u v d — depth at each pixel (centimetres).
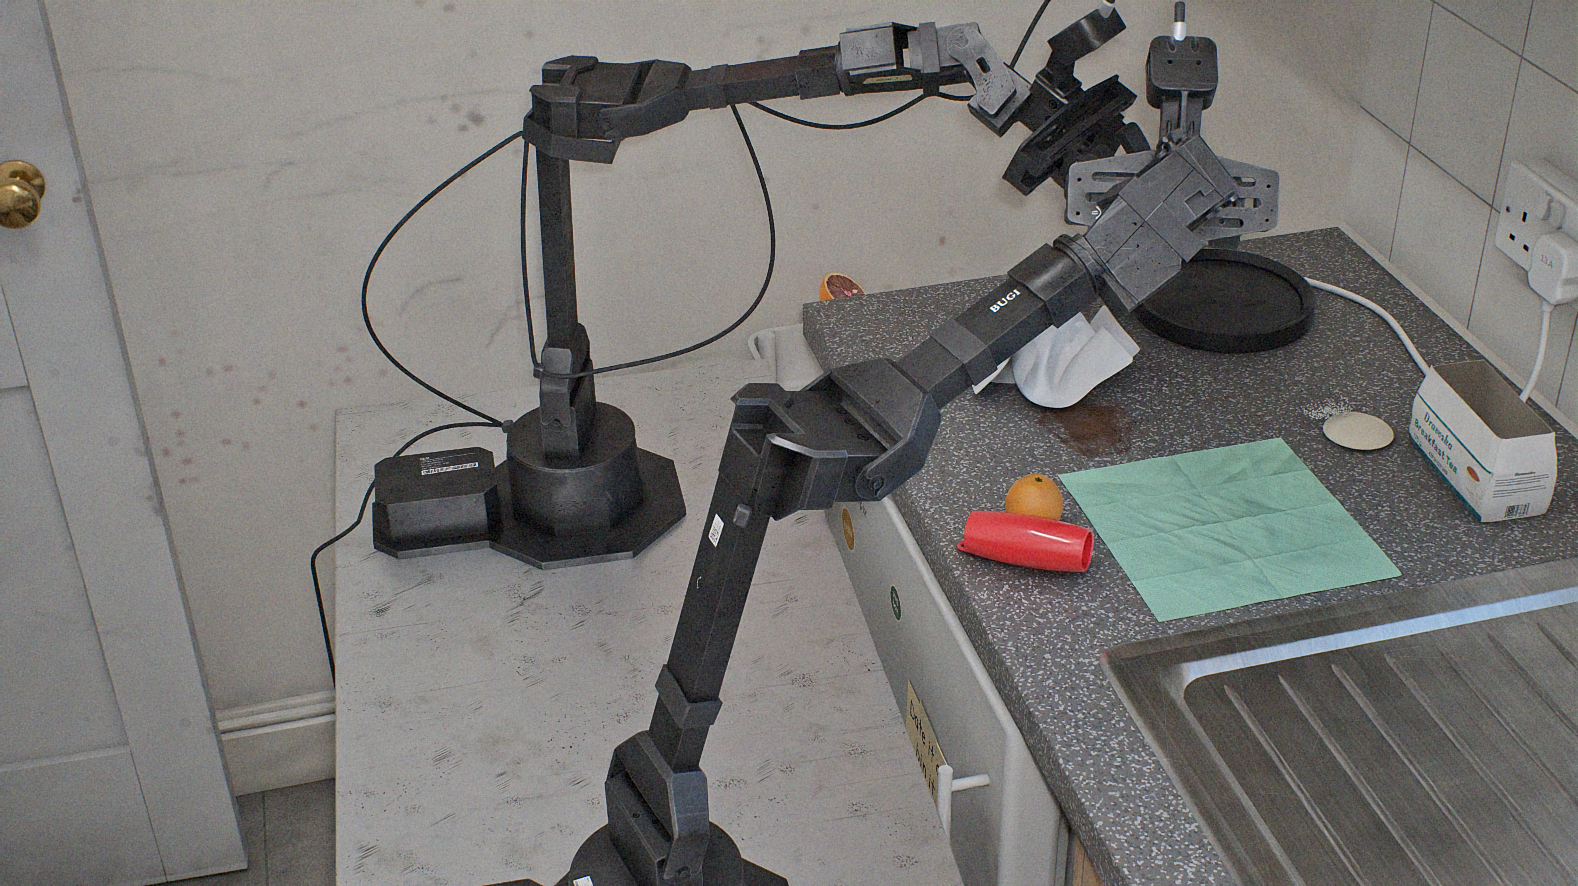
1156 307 188.7
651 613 171.2
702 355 248.5
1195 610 150.5
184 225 220.8
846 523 193.4
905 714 181.9
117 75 209.6
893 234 246.3
